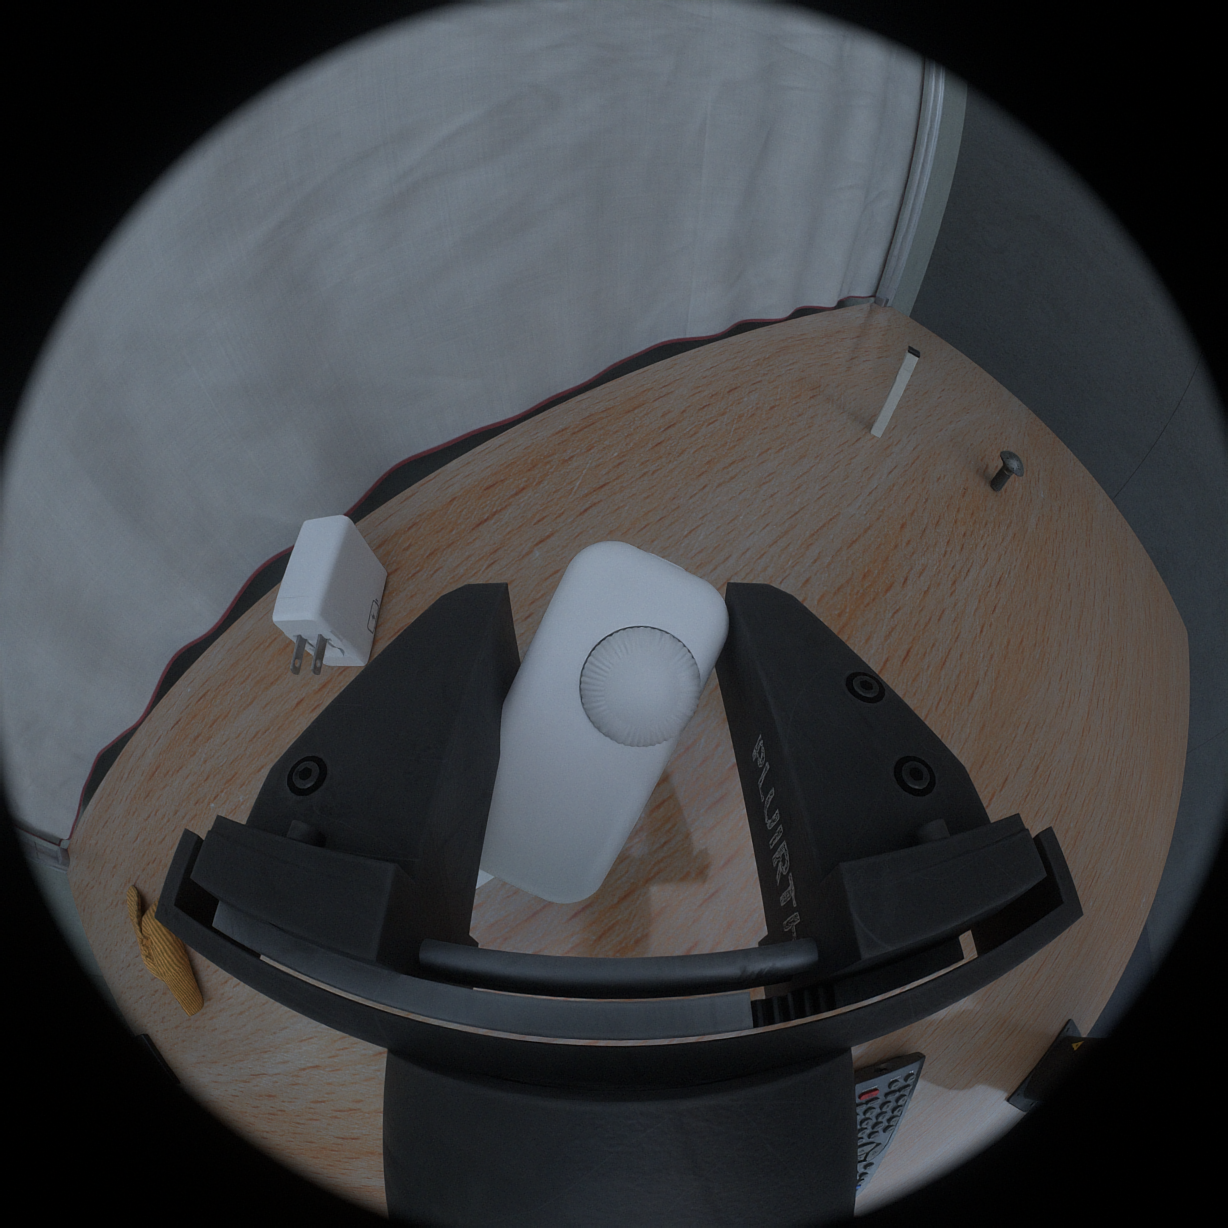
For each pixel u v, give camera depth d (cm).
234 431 17.5
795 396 35.3
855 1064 12.7
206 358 12.8
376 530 27.8
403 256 17.5
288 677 22.8
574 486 29.3
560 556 26.8
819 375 37.5
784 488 29.8
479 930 17.3
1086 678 22.9
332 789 5.7
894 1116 8.6
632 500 28.8
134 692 18.8
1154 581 29.1
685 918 17.9
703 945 17.2
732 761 21.4
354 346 20.7
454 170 14.0
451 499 28.9
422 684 7.6
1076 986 10.1
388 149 10.6
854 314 47.4
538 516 28.2
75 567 11.1
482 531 27.6
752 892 18.4
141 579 16.4
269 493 22.4
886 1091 10.0
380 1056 12.7
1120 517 34.1
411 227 16.1
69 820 12.3
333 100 5.3
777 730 6.9
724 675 10.7
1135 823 15.9
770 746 7.2
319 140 7.5
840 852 5.0
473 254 19.7
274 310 14.3
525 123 12.9
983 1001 12.9
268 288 13.0
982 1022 12.0
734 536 27.6
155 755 19.1
